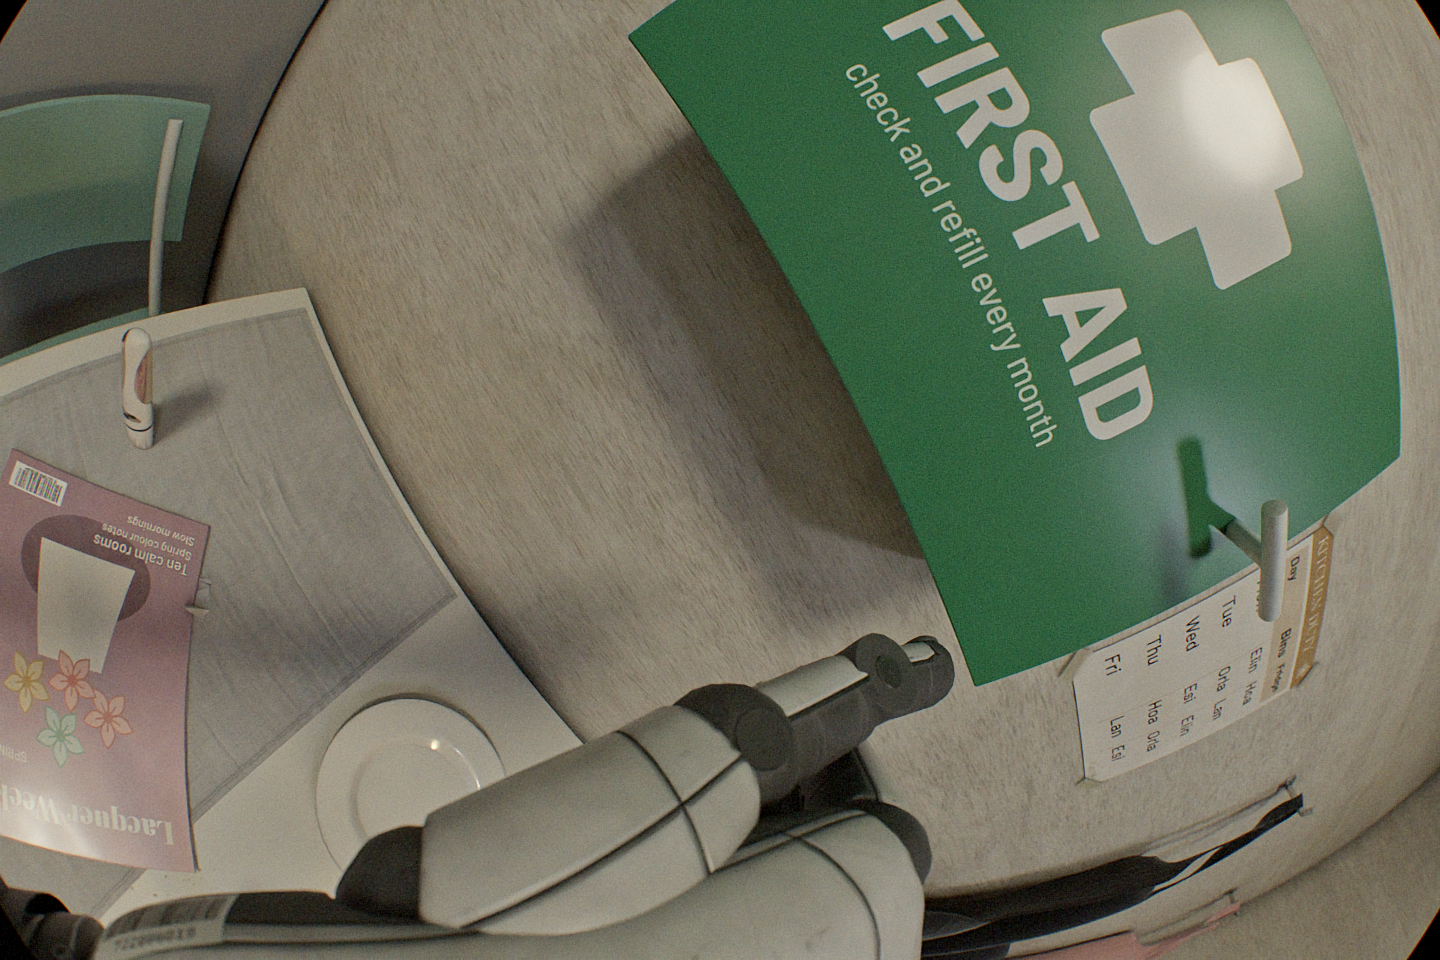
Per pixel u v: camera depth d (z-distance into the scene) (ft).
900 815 0.248
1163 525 0.485
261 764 0.714
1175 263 0.376
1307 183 0.237
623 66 0.808
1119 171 0.363
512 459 1.277
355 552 1.228
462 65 0.882
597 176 0.923
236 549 0.881
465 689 1.378
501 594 1.515
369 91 0.972
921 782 1.296
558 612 1.451
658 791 0.200
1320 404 0.329
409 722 1.115
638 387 1.083
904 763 1.282
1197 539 0.471
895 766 1.296
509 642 1.610
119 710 0.420
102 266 0.839
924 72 0.396
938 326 0.507
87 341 0.516
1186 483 0.456
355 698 1.043
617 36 0.780
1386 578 0.511
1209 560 0.471
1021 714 1.098
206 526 0.803
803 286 0.537
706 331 0.990
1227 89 0.248
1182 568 0.491
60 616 0.346
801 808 0.445
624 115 0.854
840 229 0.500
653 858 0.166
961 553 0.596
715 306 0.964
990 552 0.582
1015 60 0.355
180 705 0.577
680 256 0.945
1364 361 0.267
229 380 0.971
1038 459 0.521
